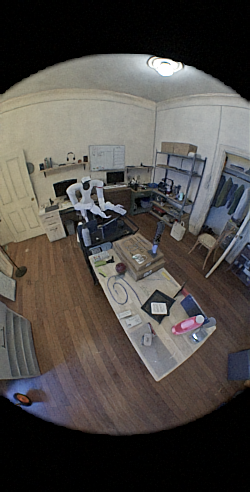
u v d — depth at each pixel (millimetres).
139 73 734
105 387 769
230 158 1730
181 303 842
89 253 1671
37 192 2267
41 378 727
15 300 1450
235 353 743
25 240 2584
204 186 2061
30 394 512
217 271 1914
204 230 2847
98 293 1684
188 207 2674
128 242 1183
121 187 2748
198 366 853
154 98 1575
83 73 675
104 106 1657
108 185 2870
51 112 1336
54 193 2491
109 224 1342
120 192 2831
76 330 1267
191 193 2451
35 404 423
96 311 1479
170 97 1389
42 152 1806
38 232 2660
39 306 1450
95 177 2733
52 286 1724
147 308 844
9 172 1573
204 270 1954
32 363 774
